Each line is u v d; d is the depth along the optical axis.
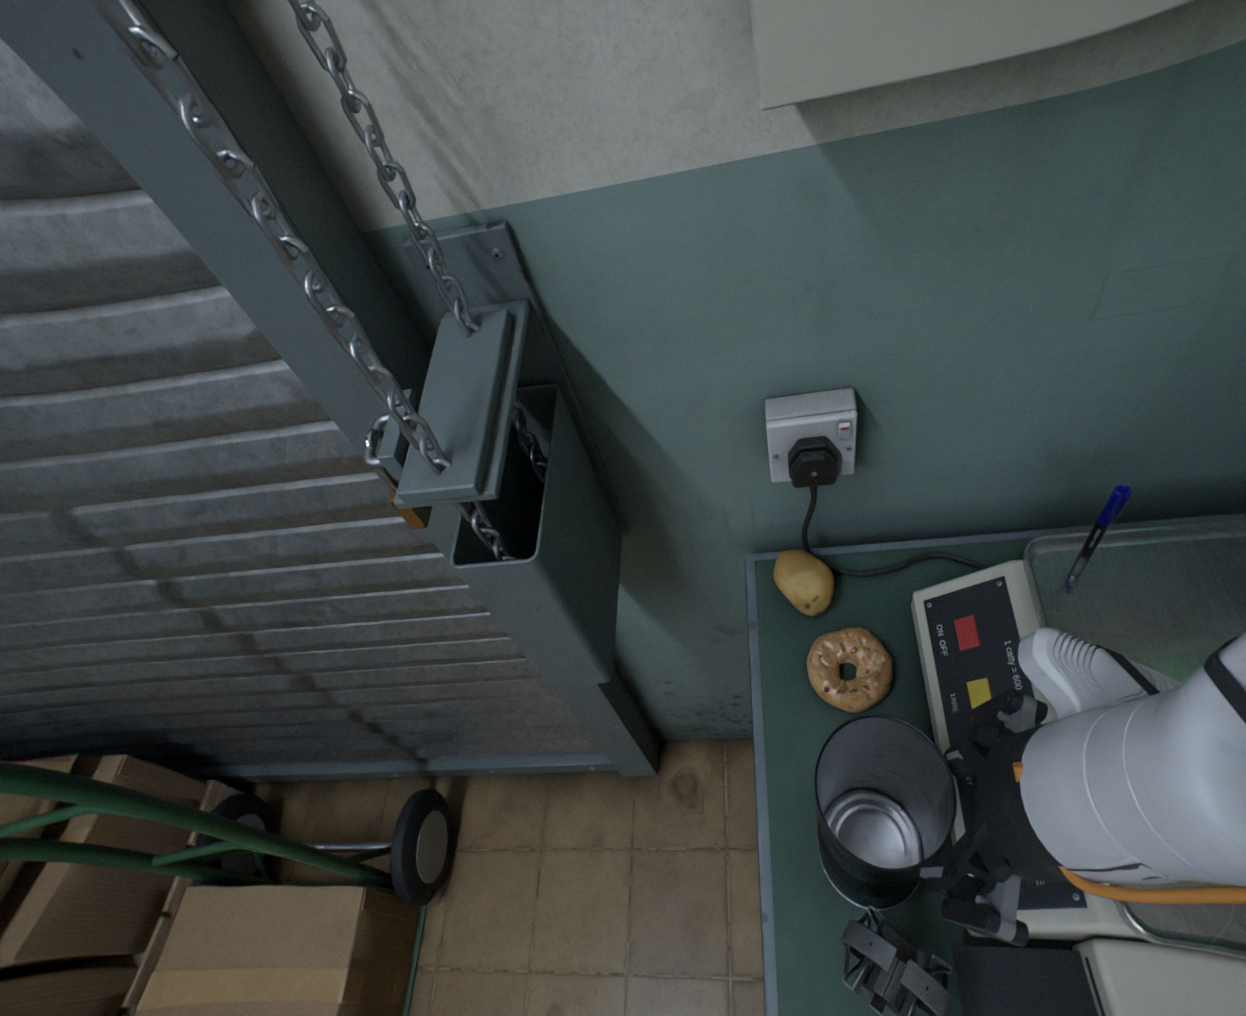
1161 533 0.665
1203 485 0.767
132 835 1.381
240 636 1.079
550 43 0.442
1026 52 0.368
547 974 1.356
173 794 1.470
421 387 0.626
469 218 0.541
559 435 0.641
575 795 1.515
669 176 0.508
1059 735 0.360
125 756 1.377
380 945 1.316
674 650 1.162
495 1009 1.346
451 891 1.472
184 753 1.569
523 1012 1.333
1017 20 0.356
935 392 0.670
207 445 0.715
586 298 0.596
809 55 0.371
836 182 0.508
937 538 0.827
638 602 1.032
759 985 1.274
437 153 0.501
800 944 0.652
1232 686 0.265
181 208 0.463
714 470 0.775
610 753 1.383
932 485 0.784
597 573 0.732
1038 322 0.601
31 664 1.169
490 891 1.455
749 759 1.474
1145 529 0.662
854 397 0.660
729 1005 1.269
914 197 0.515
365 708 1.320
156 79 0.297
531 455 0.677
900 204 0.520
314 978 1.225
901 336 0.618
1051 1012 0.561
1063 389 0.662
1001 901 0.413
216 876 1.389
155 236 0.514
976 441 0.723
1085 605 0.653
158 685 1.259
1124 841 0.317
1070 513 0.817
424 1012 1.369
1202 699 0.279
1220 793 0.277
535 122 0.482
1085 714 0.359
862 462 0.756
